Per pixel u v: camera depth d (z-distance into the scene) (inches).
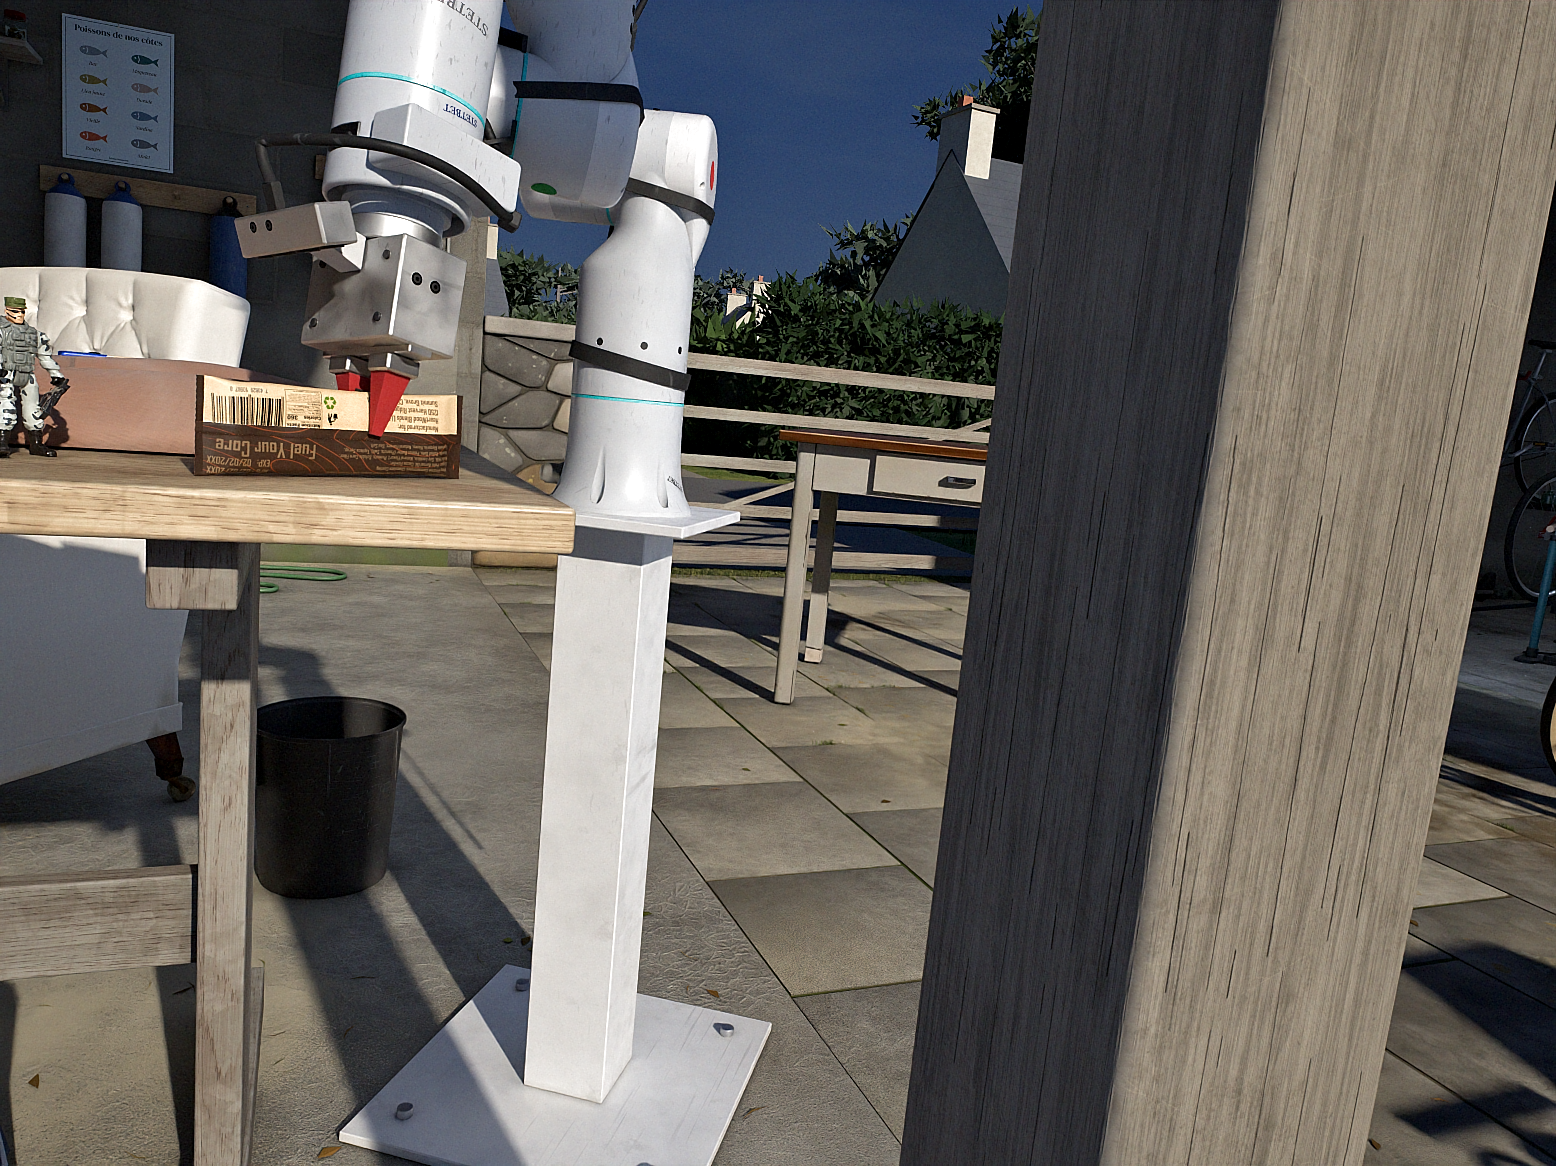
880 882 79.06
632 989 53.27
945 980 17.04
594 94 33.39
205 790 38.43
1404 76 12.20
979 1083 16.12
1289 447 12.54
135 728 76.28
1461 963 74.94
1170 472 12.87
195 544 26.11
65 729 71.09
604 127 33.59
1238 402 12.17
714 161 46.86
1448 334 13.16
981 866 16.22
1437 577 13.84
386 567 185.26
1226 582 12.55
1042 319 15.22
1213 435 12.30
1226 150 12.21
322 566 180.73
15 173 158.72
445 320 29.15
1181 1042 13.62
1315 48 11.68
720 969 64.87
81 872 40.26
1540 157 13.20
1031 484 15.35
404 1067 52.15
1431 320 13.01
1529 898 87.64
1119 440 13.70
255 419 27.11
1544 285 280.48
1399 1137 54.91
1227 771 13.09
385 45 28.21
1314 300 12.29
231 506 24.47
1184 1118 13.89
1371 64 12.00
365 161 28.05
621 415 45.86
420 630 142.60
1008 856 15.61
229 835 38.99
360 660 125.33
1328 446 12.76
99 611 72.41
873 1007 62.31
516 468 193.30
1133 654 13.36
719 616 170.53
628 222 45.02
